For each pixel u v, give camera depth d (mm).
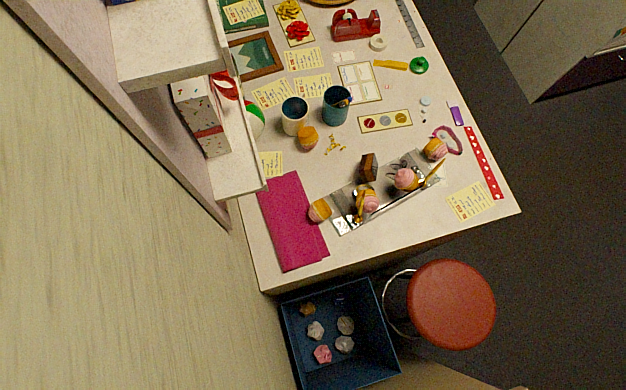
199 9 259
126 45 248
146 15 257
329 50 1111
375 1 1178
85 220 171
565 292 1764
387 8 1169
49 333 126
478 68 2199
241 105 546
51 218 145
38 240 134
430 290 1155
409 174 864
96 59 213
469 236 1852
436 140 950
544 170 1978
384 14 1161
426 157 994
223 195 508
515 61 2136
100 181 198
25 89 153
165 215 297
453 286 1159
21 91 149
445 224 931
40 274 130
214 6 247
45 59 176
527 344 1684
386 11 1165
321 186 963
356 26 1073
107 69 226
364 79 1072
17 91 147
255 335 606
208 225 468
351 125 1025
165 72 242
